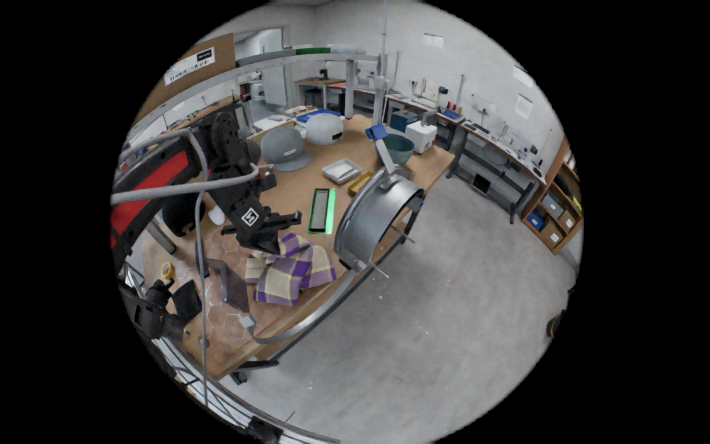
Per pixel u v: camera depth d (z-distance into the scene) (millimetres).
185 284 379
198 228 175
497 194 2019
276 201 602
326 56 467
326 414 687
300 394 776
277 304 393
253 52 3459
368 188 261
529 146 1140
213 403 173
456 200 1873
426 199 1854
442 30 1059
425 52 1503
